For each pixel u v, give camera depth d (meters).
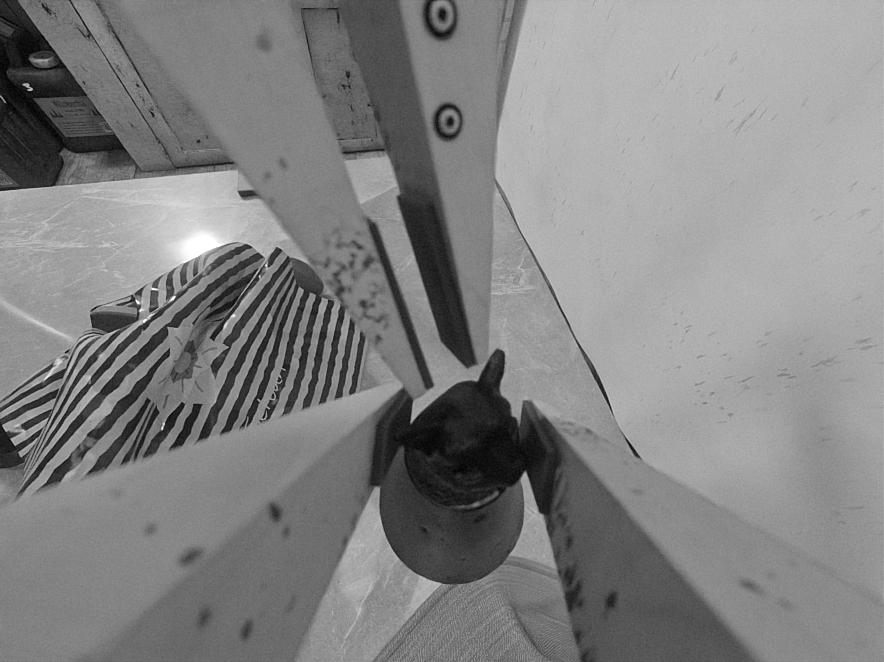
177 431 0.324
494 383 0.079
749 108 0.249
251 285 0.372
